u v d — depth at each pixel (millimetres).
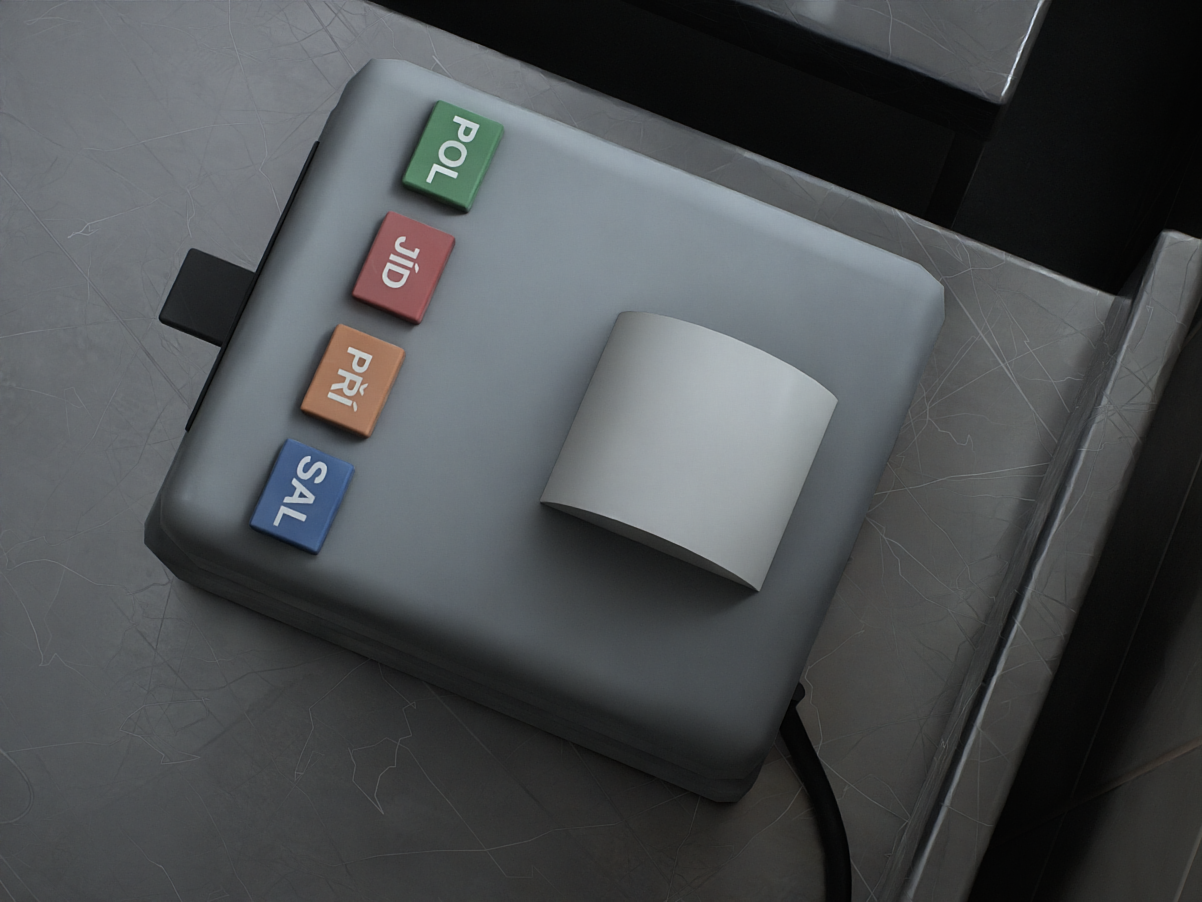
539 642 764
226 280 840
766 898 864
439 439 774
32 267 904
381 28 918
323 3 920
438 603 766
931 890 785
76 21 919
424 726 875
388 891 865
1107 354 828
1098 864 795
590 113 912
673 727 762
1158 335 815
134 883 866
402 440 774
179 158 910
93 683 878
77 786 872
